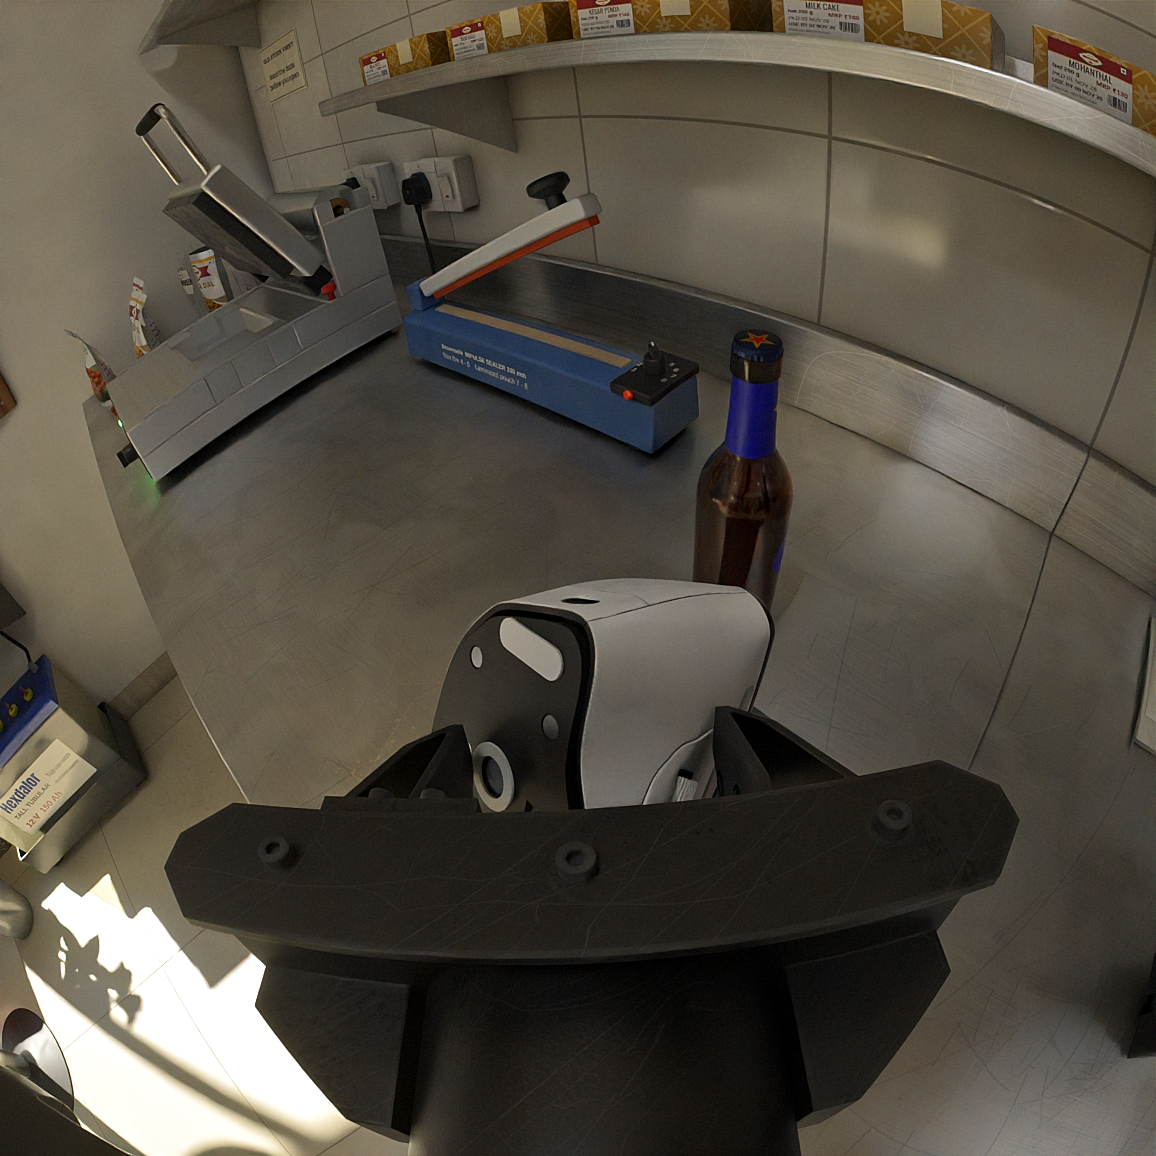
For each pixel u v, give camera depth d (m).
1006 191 0.320
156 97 0.771
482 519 0.554
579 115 0.552
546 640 0.124
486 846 0.067
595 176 0.604
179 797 1.305
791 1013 0.069
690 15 0.270
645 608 0.125
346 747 0.411
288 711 0.436
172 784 1.332
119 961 0.973
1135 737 0.314
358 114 0.776
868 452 0.563
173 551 0.587
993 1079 0.196
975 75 0.160
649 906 0.058
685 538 0.511
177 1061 0.815
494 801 0.139
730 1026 0.060
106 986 0.916
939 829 0.060
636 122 0.517
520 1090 0.051
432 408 0.696
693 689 0.134
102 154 0.760
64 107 0.602
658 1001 0.061
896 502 0.513
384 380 0.763
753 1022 0.063
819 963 0.075
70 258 0.844
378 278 0.786
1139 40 0.120
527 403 0.676
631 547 0.511
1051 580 0.430
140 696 1.496
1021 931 0.258
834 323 0.534
